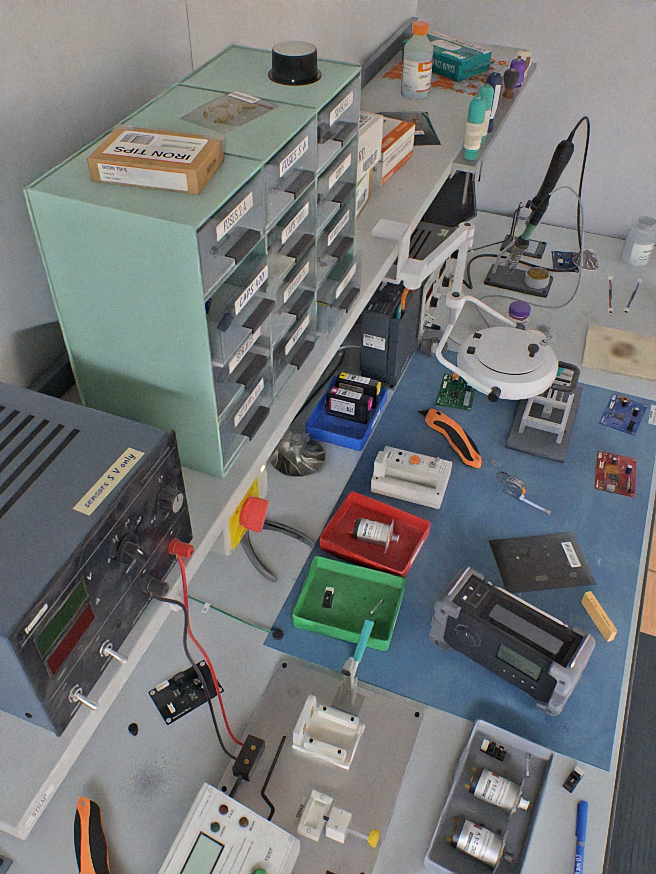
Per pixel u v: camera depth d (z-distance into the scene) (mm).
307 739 1045
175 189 681
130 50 921
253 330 749
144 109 809
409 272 1236
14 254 831
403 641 1188
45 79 804
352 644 1183
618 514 1372
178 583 759
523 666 1089
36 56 784
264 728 1080
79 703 652
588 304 1827
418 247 1721
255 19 1179
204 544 794
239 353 793
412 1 1860
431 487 1392
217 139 708
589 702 1122
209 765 1053
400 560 1291
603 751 1071
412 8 1875
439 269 1706
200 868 884
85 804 996
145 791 1028
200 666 1153
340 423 1524
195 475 854
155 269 686
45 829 993
